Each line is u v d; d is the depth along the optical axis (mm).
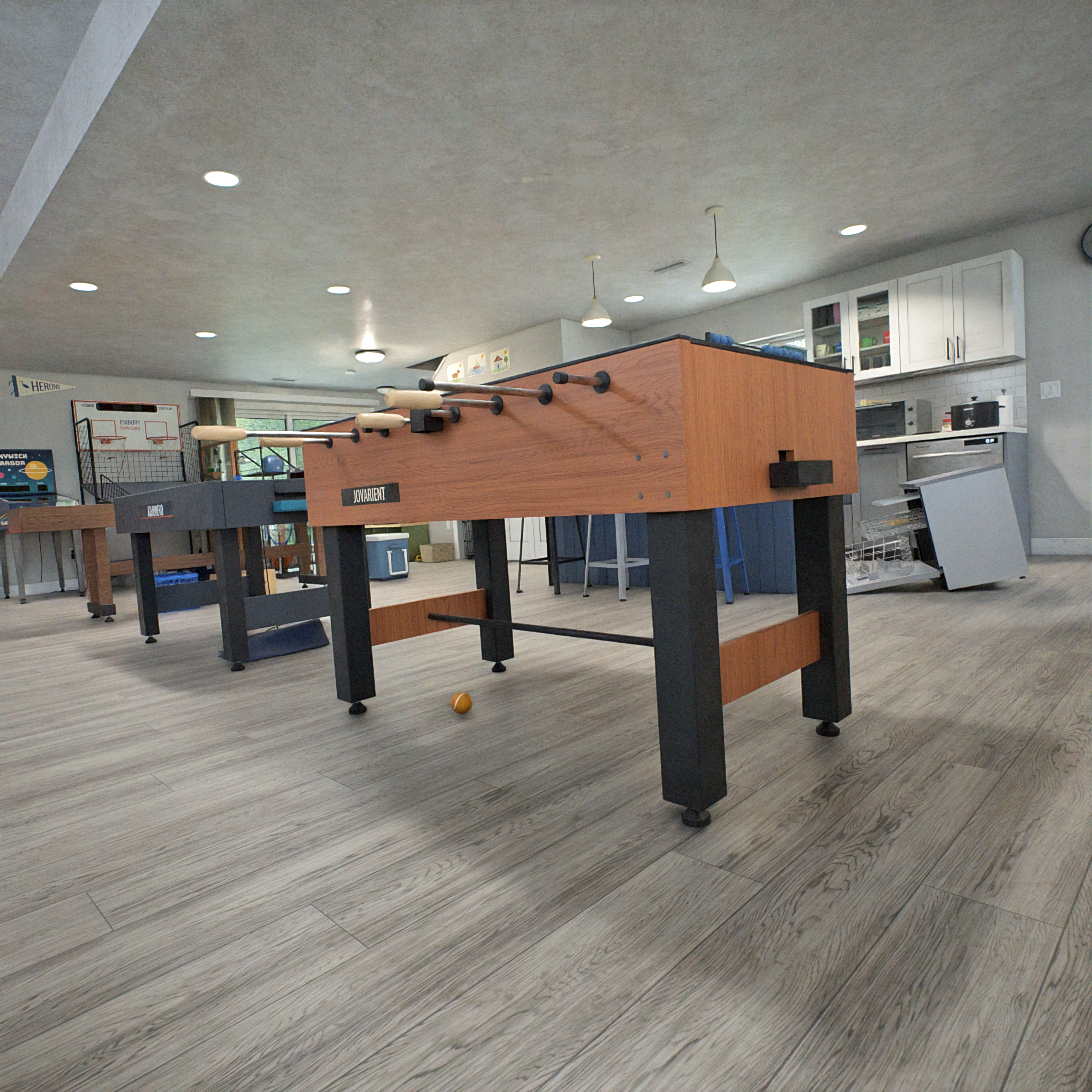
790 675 2327
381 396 10345
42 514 4494
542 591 4872
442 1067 800
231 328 6273
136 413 8003
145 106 2399
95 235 4093
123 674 3058
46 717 2432
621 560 4188
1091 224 4647
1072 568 4276
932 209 4568
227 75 2704
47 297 5115
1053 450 4936
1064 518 4927
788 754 1652
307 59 2641
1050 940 944
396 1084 780
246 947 1049
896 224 4797
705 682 1295
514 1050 817
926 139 3605
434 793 1565
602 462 1338
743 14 2554
